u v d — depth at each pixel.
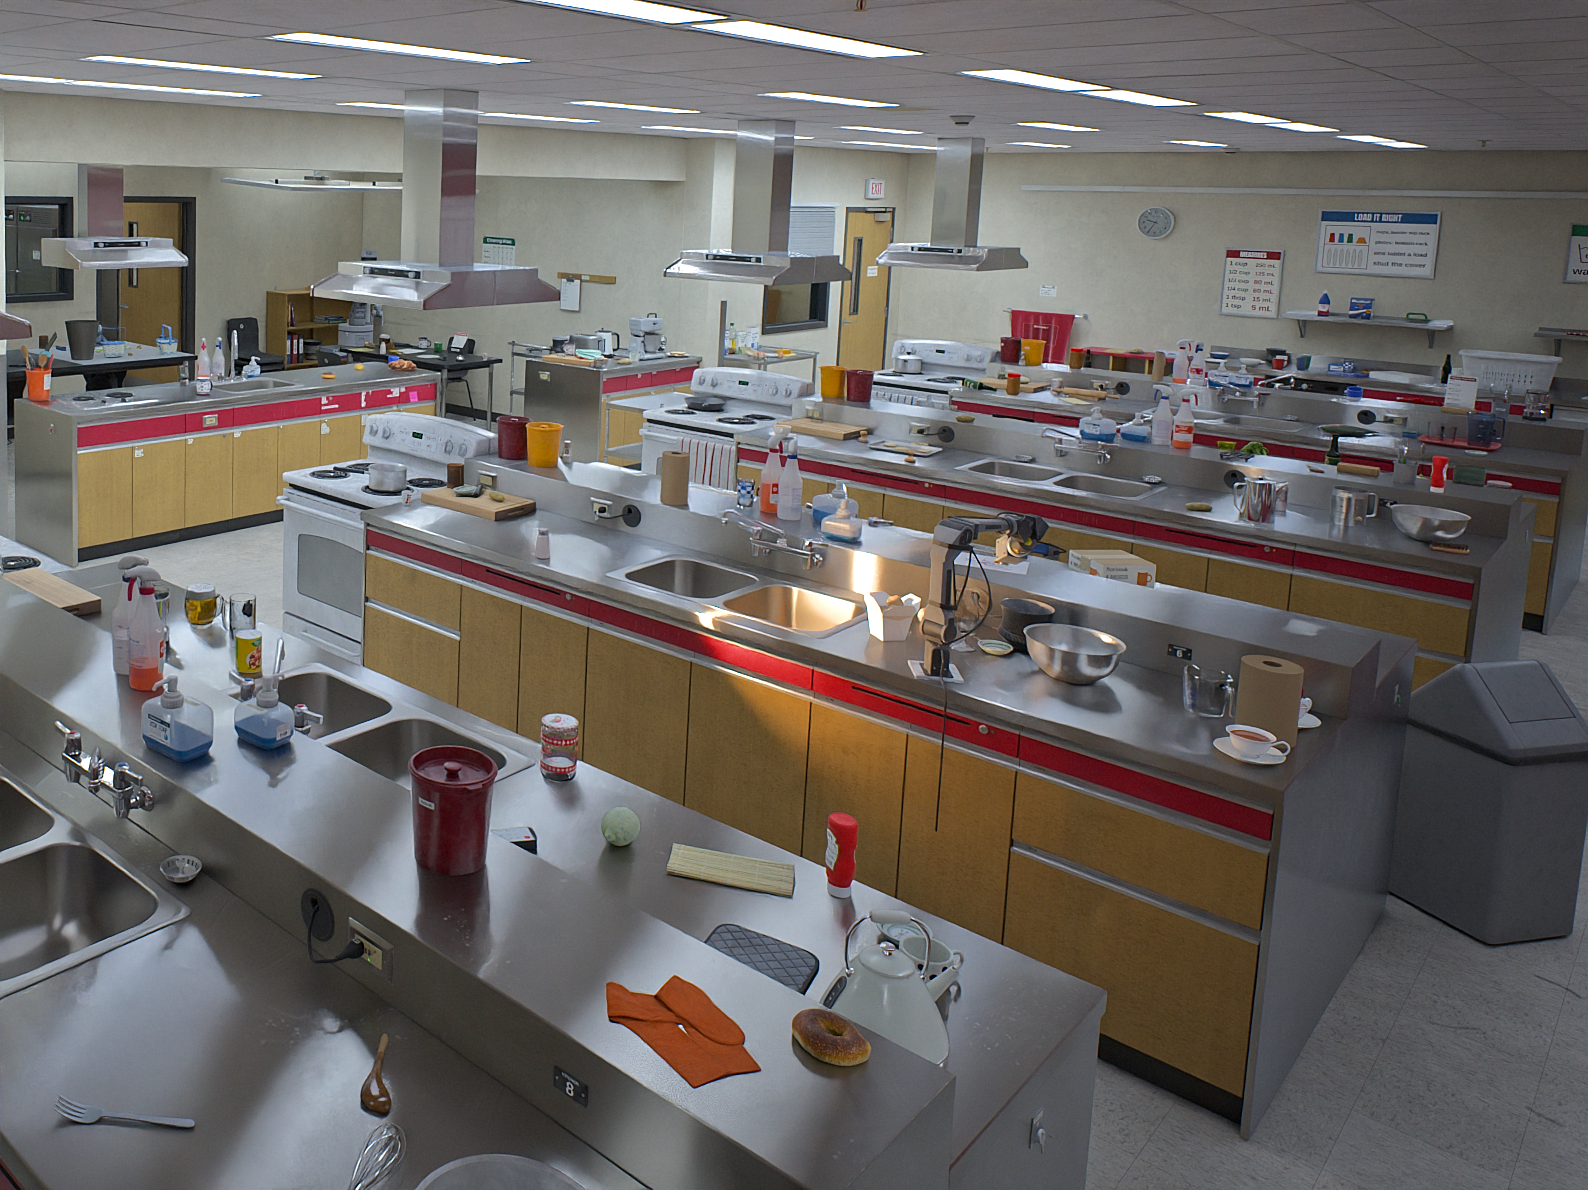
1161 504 5.873
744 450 7.361
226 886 2.522
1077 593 4.038
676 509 5.020
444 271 5.723
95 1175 1.788
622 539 5.098
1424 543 5.286
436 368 11.365
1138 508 5.838
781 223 7.992
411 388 9.398
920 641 4.000
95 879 2.656
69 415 7.540
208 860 2.564
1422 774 4.186
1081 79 4.824
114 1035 2.081
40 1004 2.156
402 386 9.334
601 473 5.609
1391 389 10.132
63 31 3.948
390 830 2.466
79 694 3.087
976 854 3.608
